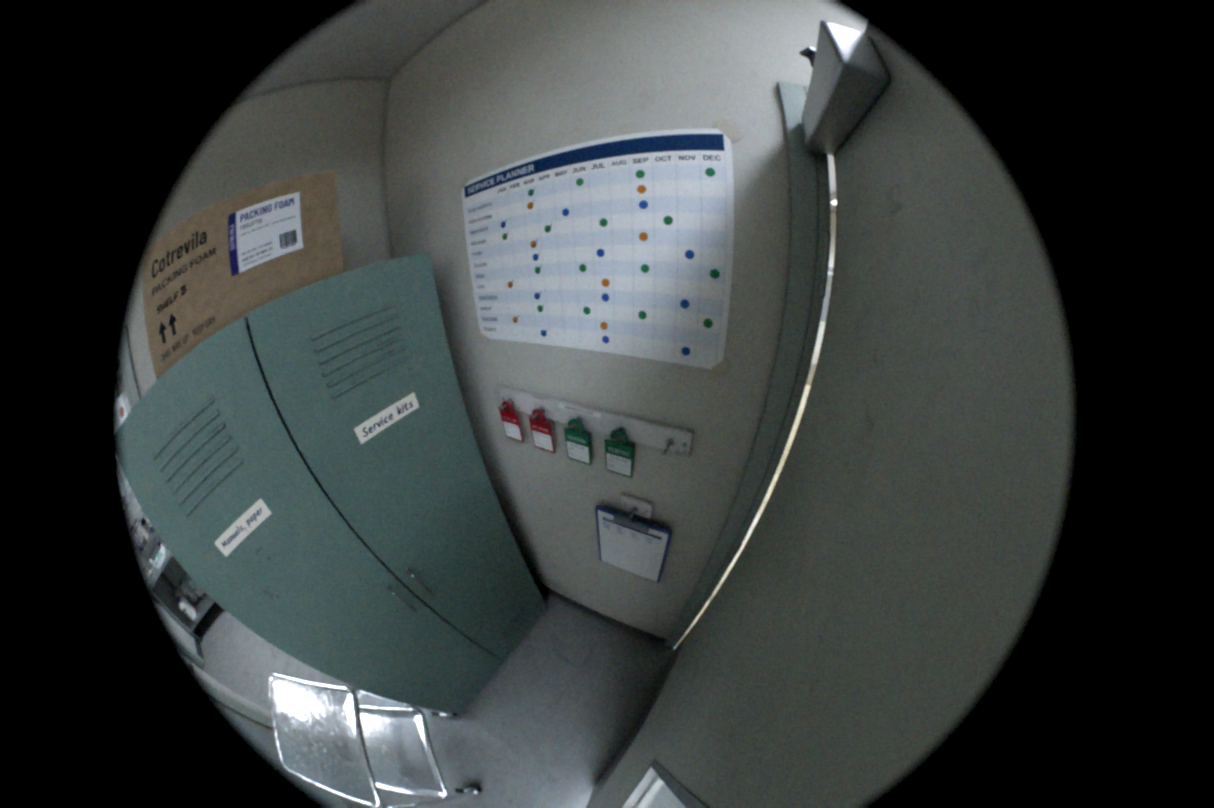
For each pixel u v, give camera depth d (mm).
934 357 90
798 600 208
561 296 565
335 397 428
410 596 644
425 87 365
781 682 144
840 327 275
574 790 534
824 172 228
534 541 1247
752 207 325
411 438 619
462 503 807
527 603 1266
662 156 338
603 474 774
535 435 777
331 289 367
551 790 527
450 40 240
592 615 1475
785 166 262
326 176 282
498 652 1095
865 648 78
